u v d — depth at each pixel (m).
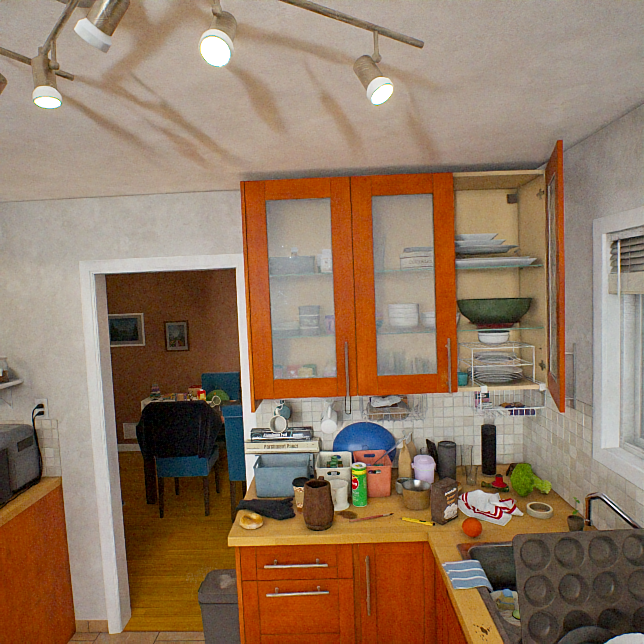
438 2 0.864
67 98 1.206
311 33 0.956
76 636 2.492
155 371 5.577
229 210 2.364
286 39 0.975
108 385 2.508
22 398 2.450
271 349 2.073
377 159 1.903
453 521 1.835
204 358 5.554
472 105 1.369
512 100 1.339
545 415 2.130
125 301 5.529
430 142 1.706
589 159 1.698
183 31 0.928
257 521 1.846
